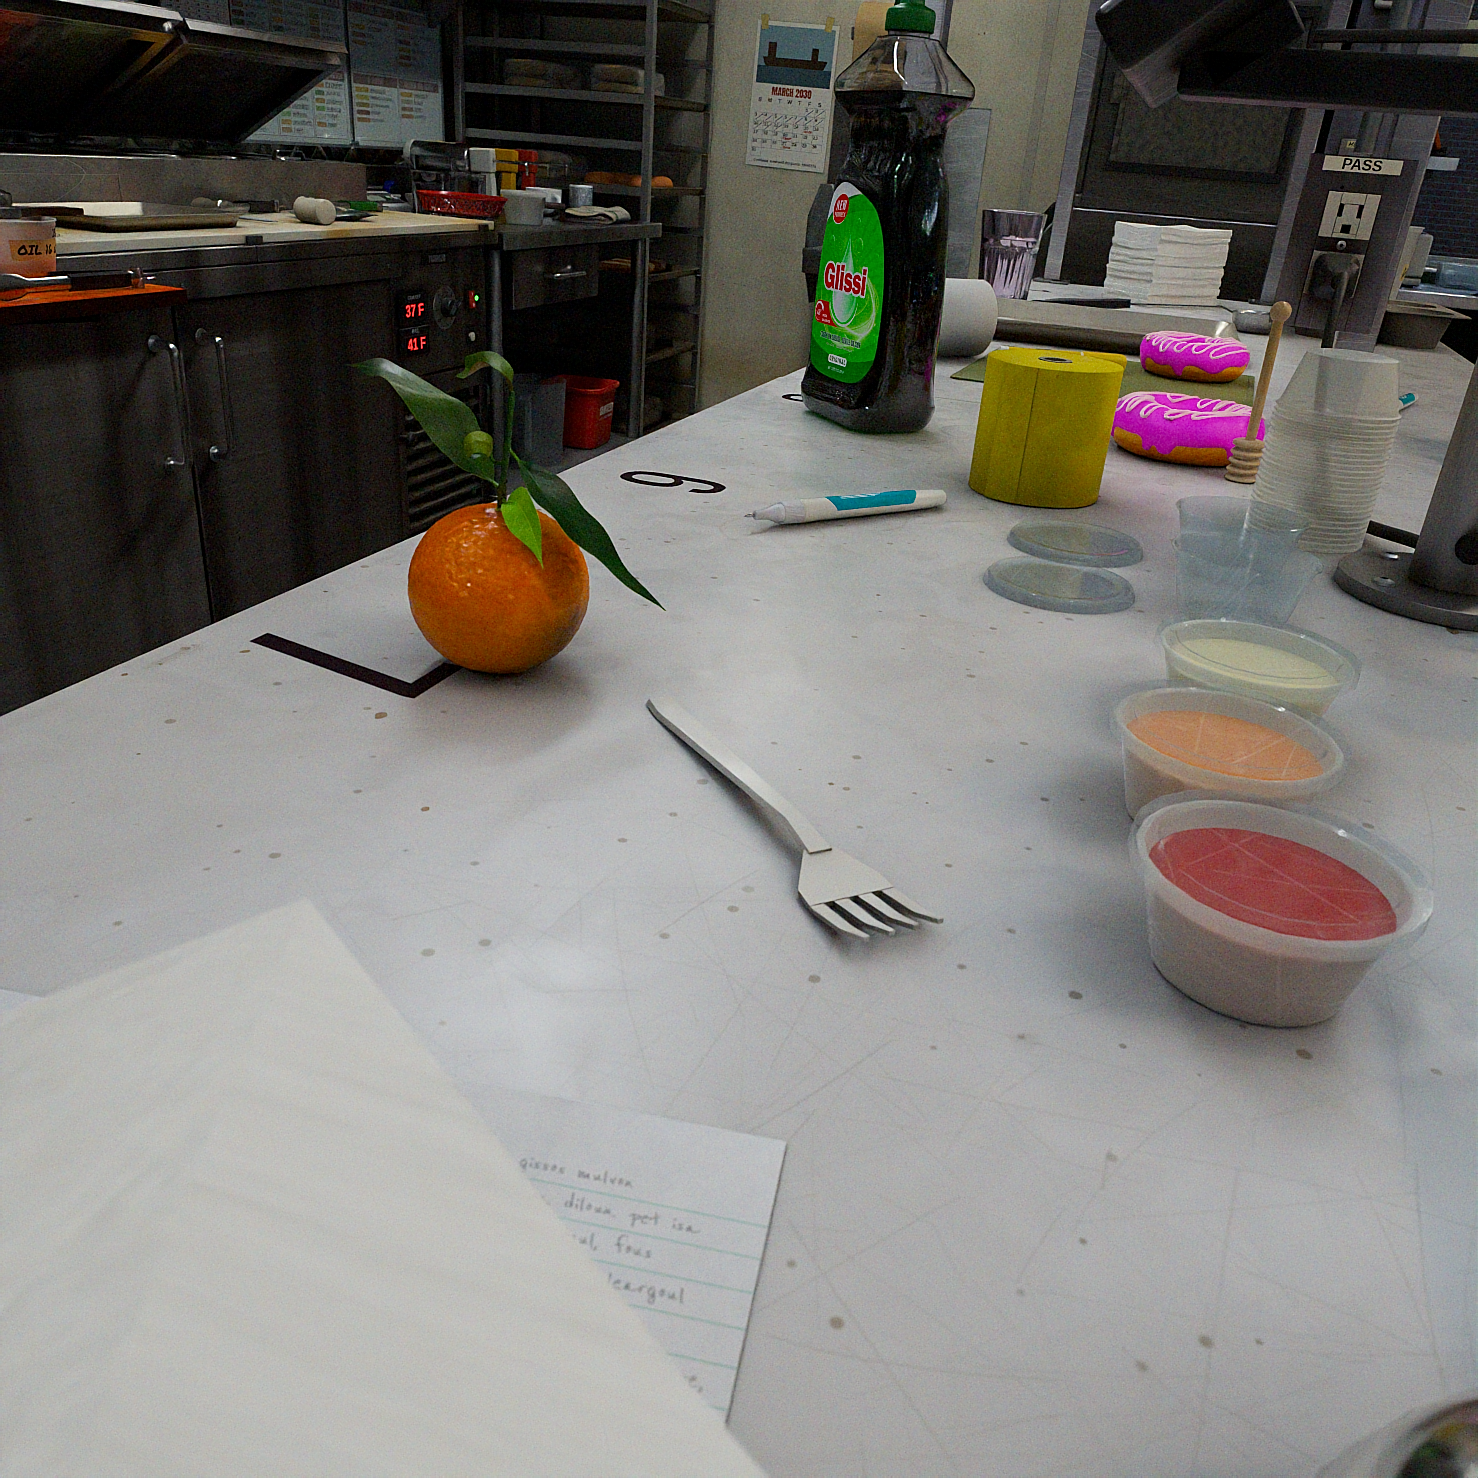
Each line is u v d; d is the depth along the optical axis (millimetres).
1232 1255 214
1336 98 505
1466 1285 212
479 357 388
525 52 4138
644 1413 93
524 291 3029
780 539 592
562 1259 105
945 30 934
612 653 445
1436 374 1358
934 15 759
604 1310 101
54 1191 106
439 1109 118
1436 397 1195
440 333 2749
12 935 271
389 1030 127
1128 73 452
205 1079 118
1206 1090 253
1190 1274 210
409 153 3443
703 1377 185
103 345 1880
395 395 2617
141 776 339
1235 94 516
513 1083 240
